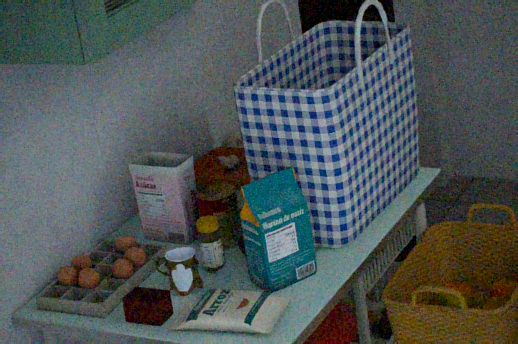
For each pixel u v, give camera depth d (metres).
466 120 4.530
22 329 2.537
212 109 3.129
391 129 2.644
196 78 3.055
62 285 2.527
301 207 2.417
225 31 3.159
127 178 2.830
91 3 2.125
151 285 2.531
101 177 2.744
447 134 4.557
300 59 2.735
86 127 2.685
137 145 2.856
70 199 2.652
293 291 2.425
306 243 2.442
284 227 2.402
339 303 2.985
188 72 3.022
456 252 2.894
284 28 3.427
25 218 2.526
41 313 2.486
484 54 4.393
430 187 2.790
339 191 2.489
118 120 2.785
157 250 2.635
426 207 4.433
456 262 2.901
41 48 2.180
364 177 2.556
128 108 2.816
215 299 2.372
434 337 2.586
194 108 3.056
